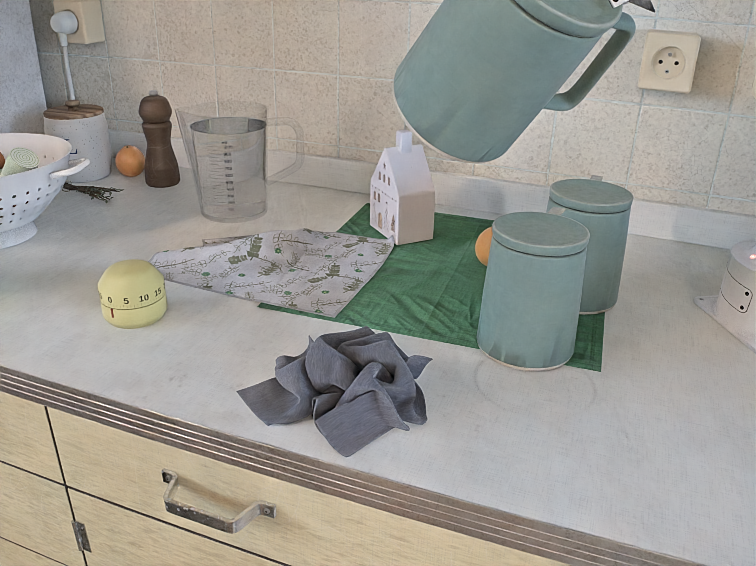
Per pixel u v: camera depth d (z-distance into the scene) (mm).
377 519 558
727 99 848
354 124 1049
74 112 1066
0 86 1100
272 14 1024
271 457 529
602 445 535
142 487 660
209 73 1103
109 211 979
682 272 837
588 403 586
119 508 690
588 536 450
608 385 611
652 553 437
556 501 479
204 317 705
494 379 616
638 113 895
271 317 709
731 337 694
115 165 1186
